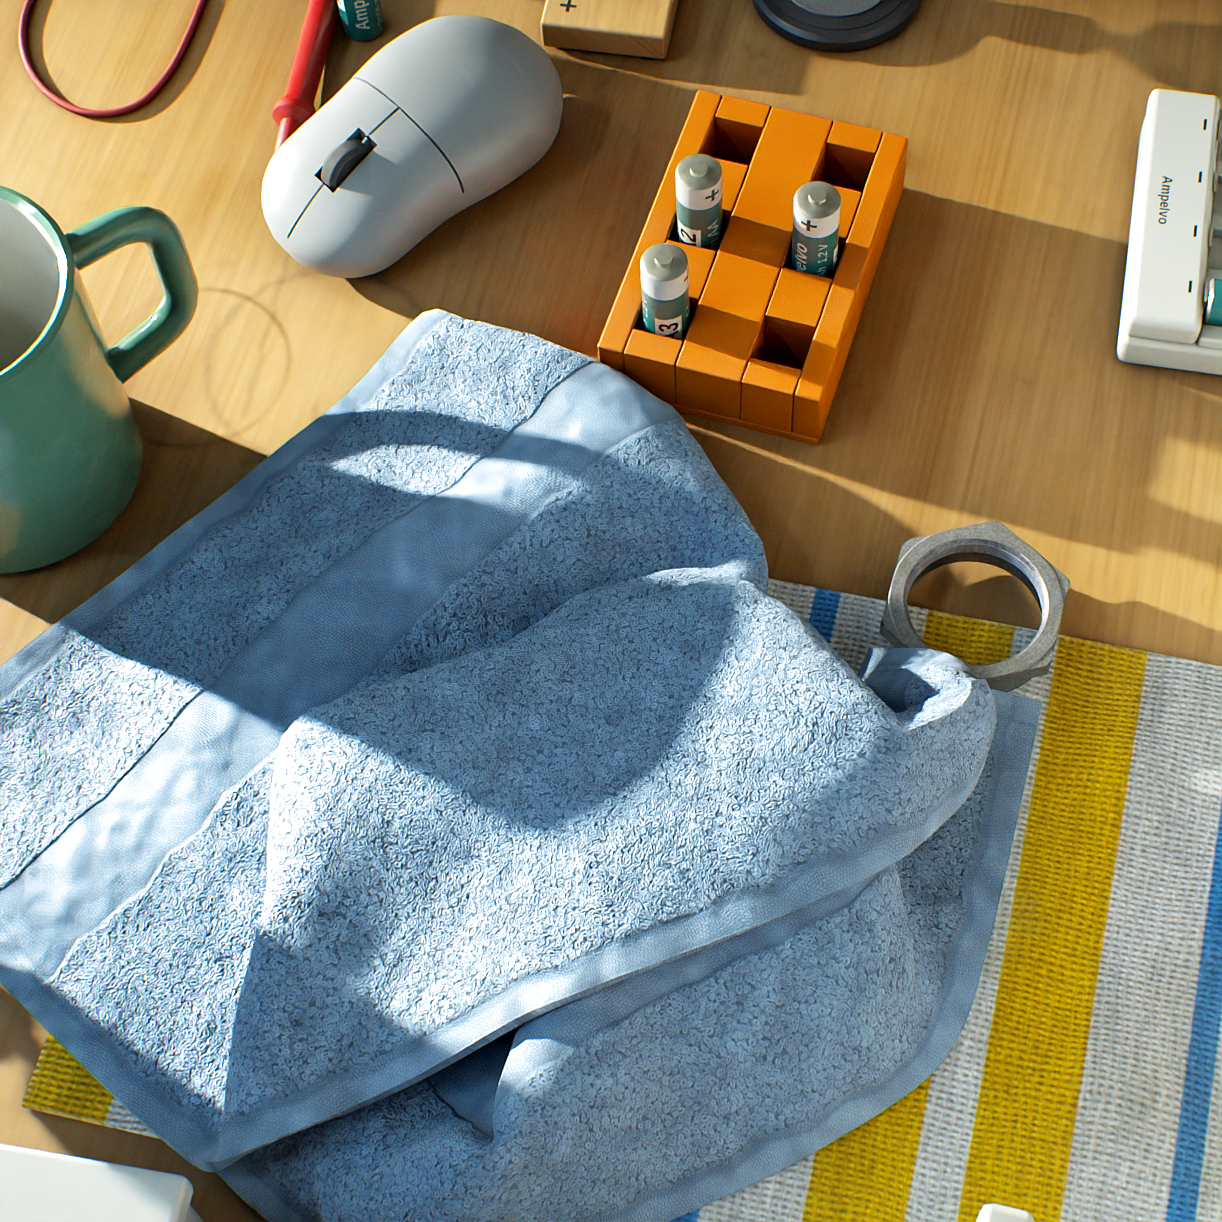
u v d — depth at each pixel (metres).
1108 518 0.716
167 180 0.783
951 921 0.646
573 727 0.636
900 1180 0.616
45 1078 0.631
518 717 0.637
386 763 0.631
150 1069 0.624
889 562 0.710
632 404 0.706
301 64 0.792
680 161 0.719
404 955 0.615
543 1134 0.583
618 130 0.792
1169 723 0.679
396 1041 0.605
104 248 0.669
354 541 0.688
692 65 0.805
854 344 0.748
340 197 0.743
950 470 0.725
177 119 0.796
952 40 0.809
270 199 0.752
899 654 0.672
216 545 0.707
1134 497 0.720
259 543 0.705
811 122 0.759
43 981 0.637
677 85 0.801
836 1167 0.618
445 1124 0.603
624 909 0.602
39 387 0.642
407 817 0.625
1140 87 0.798
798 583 0.707
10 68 0.808
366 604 0.678
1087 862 0.658
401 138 0.745
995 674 0.671
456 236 0.771
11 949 0.642
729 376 0.712
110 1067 0.625
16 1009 0.644
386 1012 0.610
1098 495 0.720
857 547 0.712
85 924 0.644
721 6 0.818
